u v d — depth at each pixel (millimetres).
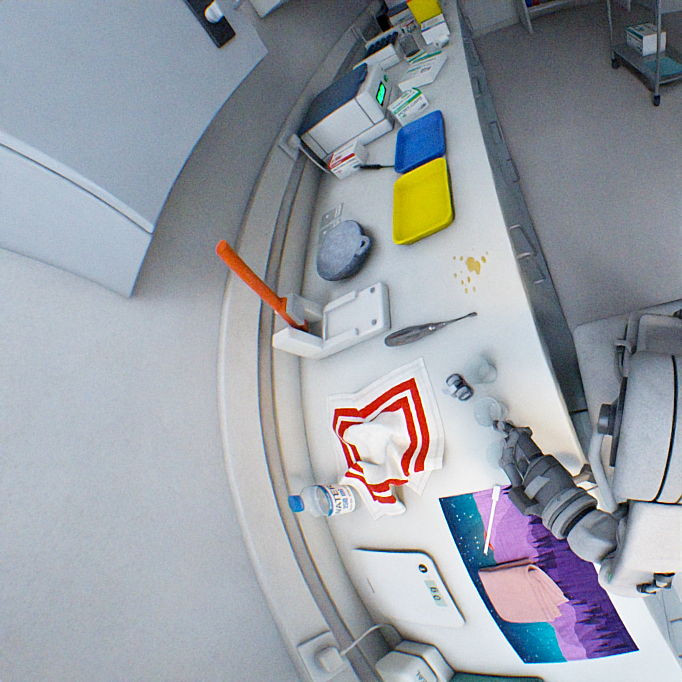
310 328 512
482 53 2732
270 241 496
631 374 124
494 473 398
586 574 314
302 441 418
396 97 881
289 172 600
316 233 674
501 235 575
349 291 572
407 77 891
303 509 256
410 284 557
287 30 574
